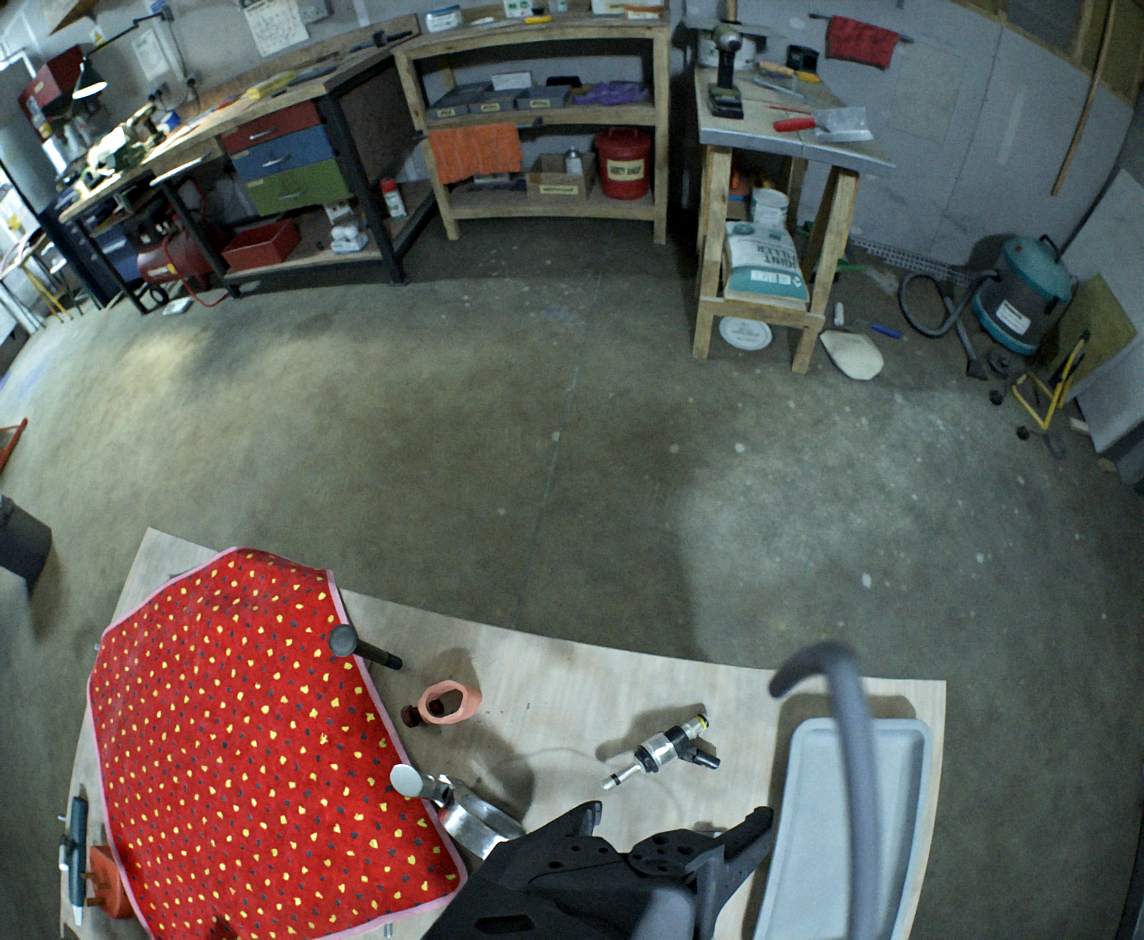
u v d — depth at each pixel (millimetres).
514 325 1601
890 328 1399
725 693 275
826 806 226
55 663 1167
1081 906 401
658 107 1250
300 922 213
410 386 1523
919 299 1503
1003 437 1170
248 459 1477
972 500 1092
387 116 1455
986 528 1045
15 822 814
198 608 331
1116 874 387
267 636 319
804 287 1167
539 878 102
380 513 1306
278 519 1341
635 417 1358
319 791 262
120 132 1215
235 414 1598
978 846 653
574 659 298
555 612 1121
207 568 358
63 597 1307
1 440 2048
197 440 1569
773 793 240
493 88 1531
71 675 1140
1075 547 945
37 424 1974
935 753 227
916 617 978
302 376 1633
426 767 273
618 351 1488
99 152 1239
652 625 1078
